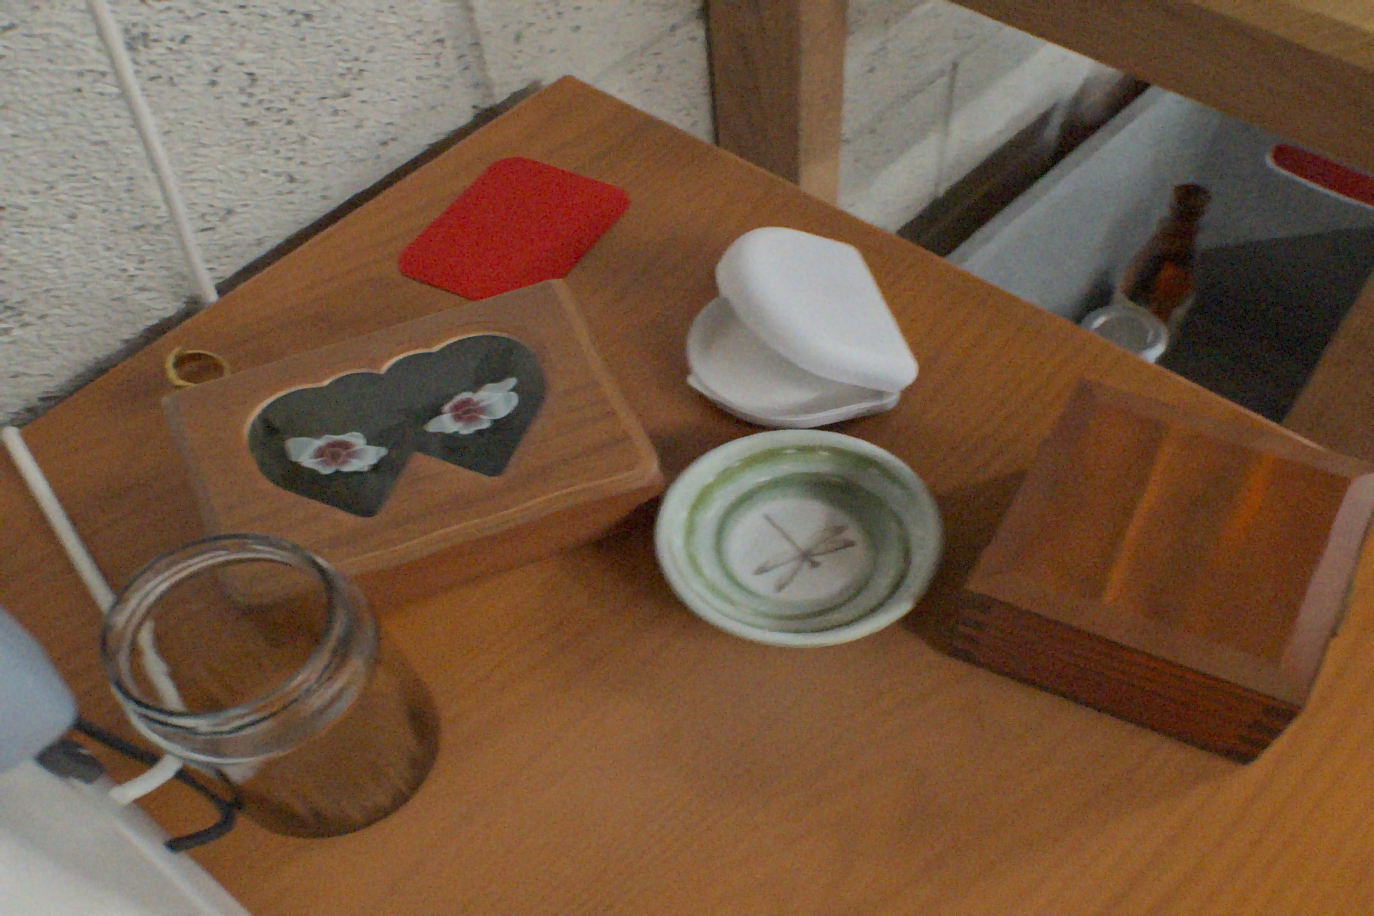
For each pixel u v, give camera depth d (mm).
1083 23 625
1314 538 416
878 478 492
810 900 422
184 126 546
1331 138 582
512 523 453
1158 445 440
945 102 1047
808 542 487
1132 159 1134
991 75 1066
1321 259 1161
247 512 460
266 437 482
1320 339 1218
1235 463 434
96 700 480
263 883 437
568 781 450
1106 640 405
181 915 298
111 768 464
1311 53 558
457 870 435
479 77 657
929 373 540
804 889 424
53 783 324
